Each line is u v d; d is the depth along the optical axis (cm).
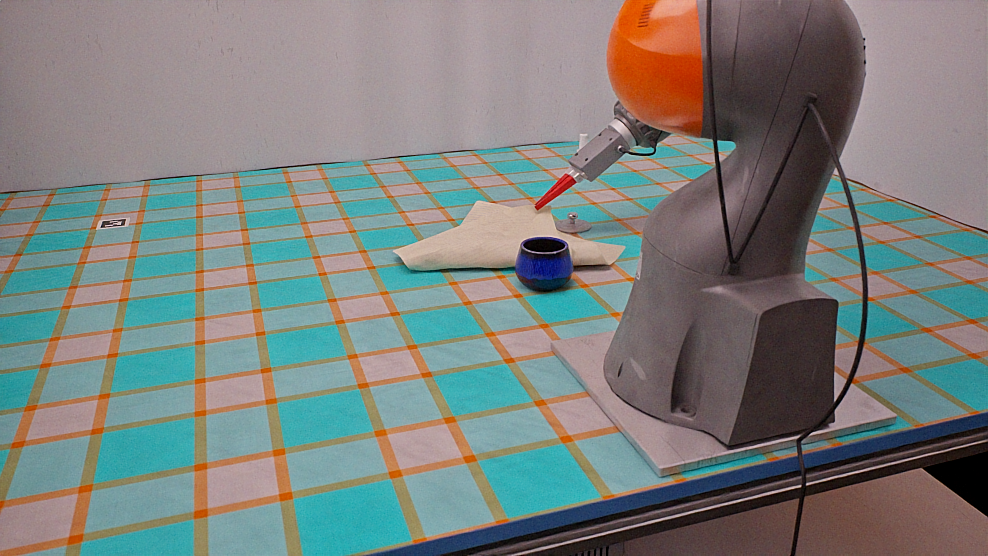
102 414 91.3
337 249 137.9
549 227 138.2
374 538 72.2
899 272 126.3
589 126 206.0
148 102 172.9
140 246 140.2
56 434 87.8
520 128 201.2
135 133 173.8
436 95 191.4
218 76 175.0
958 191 146.6
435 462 82.5
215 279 126.5
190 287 123.8
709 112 77.7
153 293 121.8
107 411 91.9
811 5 73.1
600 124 206.9
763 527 146.1
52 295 121.6
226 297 120.2
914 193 156.7
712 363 83.4
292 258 134.3
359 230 146.5
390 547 71.2
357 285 123.8
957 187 146.7
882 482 157.6
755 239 80.3
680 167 182.7
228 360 102.5
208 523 74.3
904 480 158.1
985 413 90.1
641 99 80.1
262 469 81.7
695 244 82.4
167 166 178.8
